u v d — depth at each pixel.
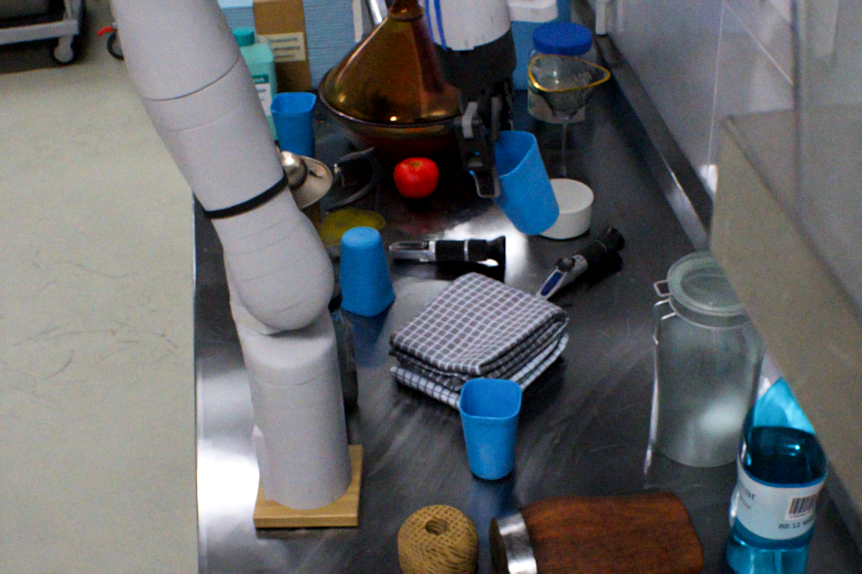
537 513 1.196
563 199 1.824
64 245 3.420
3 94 4.141
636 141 1.962
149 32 0.984
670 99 1.880
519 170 1.269
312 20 2.069
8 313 3.191
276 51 2.094
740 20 1.551
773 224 0.285
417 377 1.518
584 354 1.576
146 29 0.982
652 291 1.671
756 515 1.231
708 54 1.684
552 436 1.465
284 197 1.122
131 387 2.947
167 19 0.981
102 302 3.210
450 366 1.472
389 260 1.748
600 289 1.679
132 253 3.375
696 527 1.347
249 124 1.068
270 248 1.137
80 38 4.450
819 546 1.318
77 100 4.077
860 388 0.250
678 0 1.775
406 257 1.737
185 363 3.007
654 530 1.187
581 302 1.659
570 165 1.924
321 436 1.308
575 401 1.510
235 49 1.042
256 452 1.333
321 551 1.342
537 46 1.929
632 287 1.680
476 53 1.180
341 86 1.899
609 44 2.132
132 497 2.669
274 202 1.116
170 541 2.568
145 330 3.112
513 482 1.410
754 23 1.503
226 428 1.496
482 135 1.207
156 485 2.694
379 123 1.861
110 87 4.137
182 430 2.825
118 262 3.345
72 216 3.532
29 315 3.180
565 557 1.163
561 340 1.570
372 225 1.816
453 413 1.502
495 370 1.474
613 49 2.116
